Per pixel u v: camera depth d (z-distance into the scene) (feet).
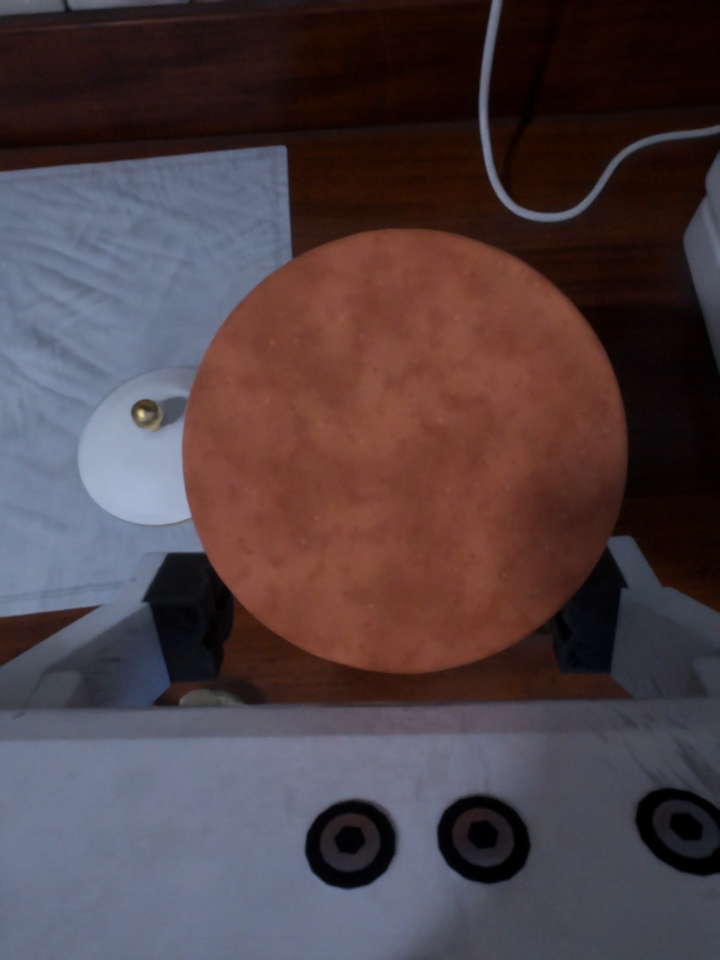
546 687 1.131
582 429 0.249
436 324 0.246
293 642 0.260
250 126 1.652
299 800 0.218
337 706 0.256
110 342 1.448
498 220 1.533
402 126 1.666
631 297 1.433
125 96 1.571
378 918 0.185
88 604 1.223
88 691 0.342
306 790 0.221
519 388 0.248
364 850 0.200
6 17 1.438
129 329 1.459
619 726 0.236
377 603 0.257
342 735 0.240
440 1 1.399
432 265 0.243
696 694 0.290
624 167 1.578
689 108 1.643
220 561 0.256
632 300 1.430
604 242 1.494
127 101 1.582
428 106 1.616
